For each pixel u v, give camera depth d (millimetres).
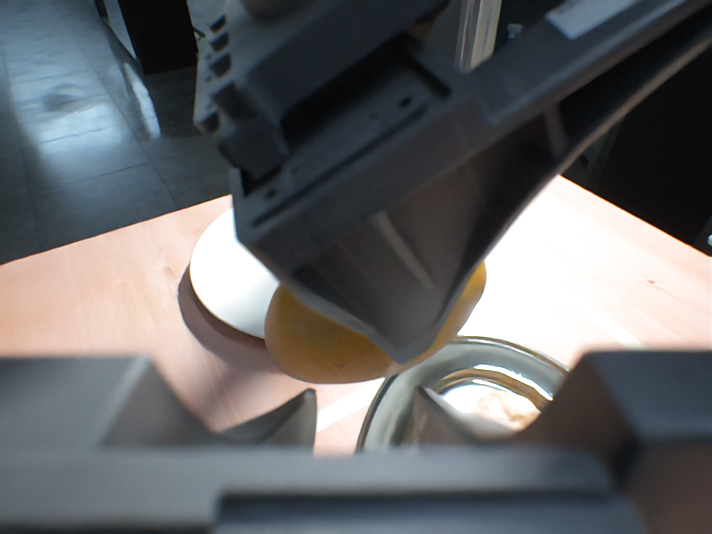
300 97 88
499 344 413
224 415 382
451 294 130
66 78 3522
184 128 2863
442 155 78
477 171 104
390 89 92
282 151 88
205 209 605
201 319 461
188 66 3690
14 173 2469
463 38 669
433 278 124
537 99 76
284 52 82
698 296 479
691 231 1888
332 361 159
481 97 74
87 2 5347
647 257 526
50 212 2195
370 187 78
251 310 451
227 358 425
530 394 387
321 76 87
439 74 81
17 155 2618
